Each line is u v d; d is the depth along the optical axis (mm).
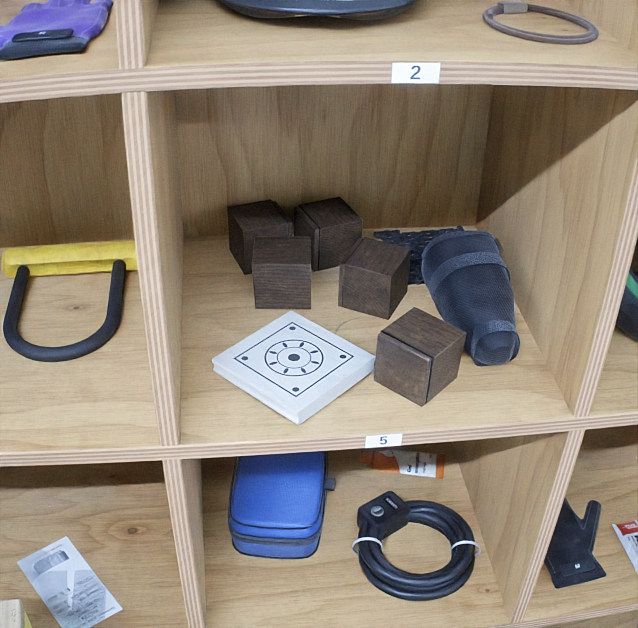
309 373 823
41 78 552
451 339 808
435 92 990
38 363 857
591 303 758
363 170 1041
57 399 813
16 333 870
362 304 932
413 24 655
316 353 848
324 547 1120
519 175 927
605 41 652
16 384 829
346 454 1263
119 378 842
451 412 816
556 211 828
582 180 759
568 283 809
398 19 665
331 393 810
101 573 1067
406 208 1081
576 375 801
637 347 906
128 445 767
